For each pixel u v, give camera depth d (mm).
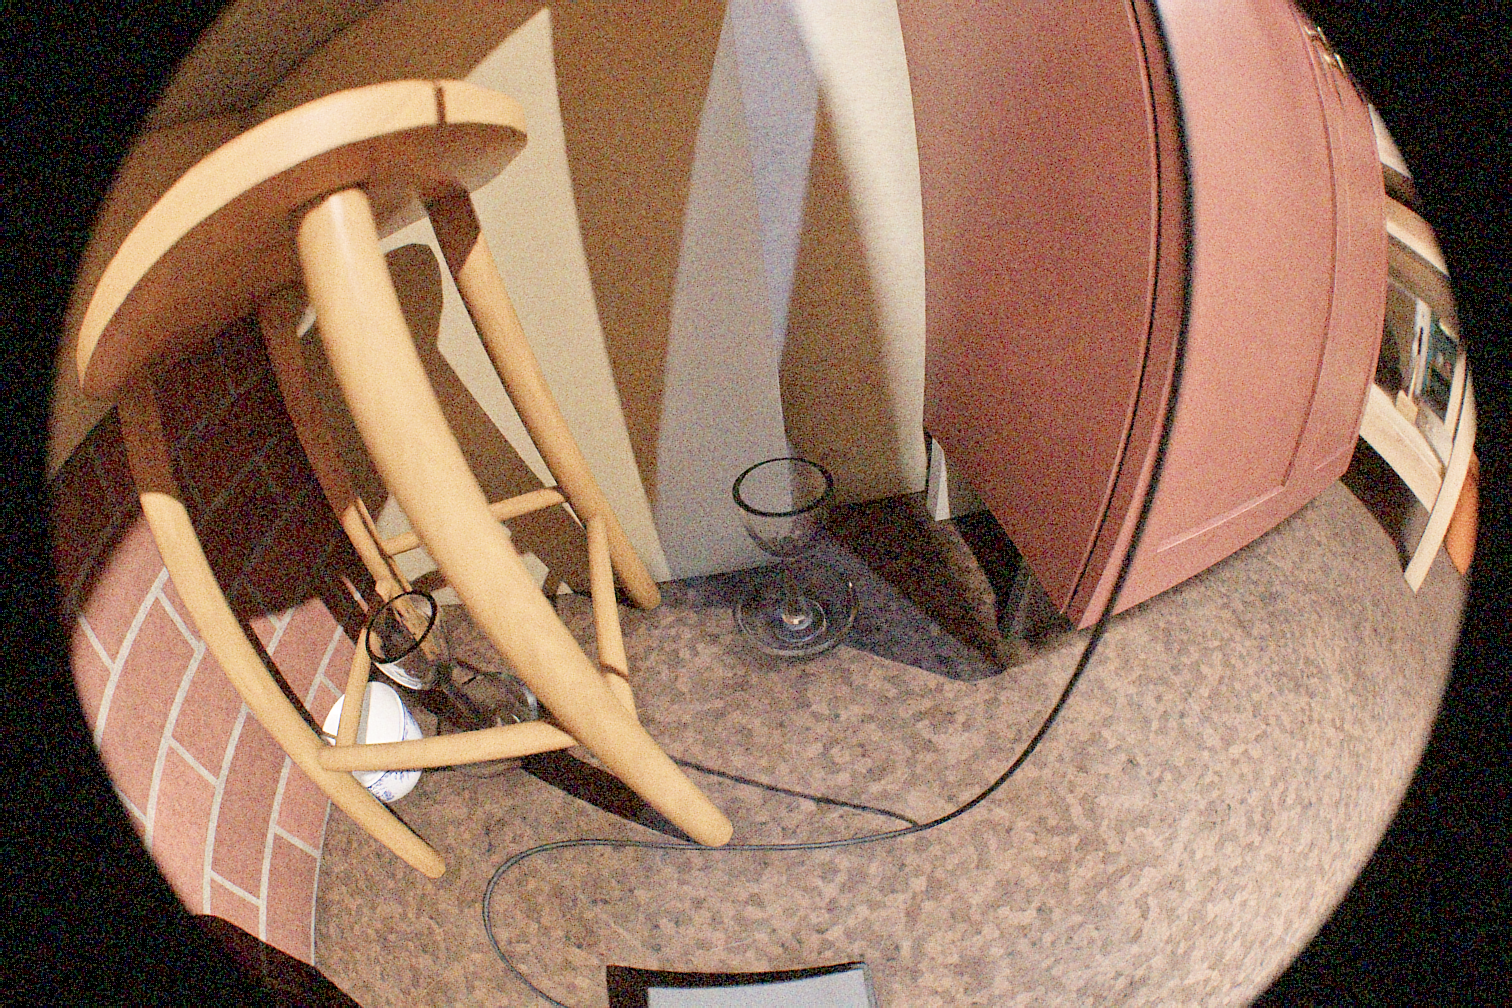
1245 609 337
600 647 291
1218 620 344
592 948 209
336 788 172
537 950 198
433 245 309
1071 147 190
